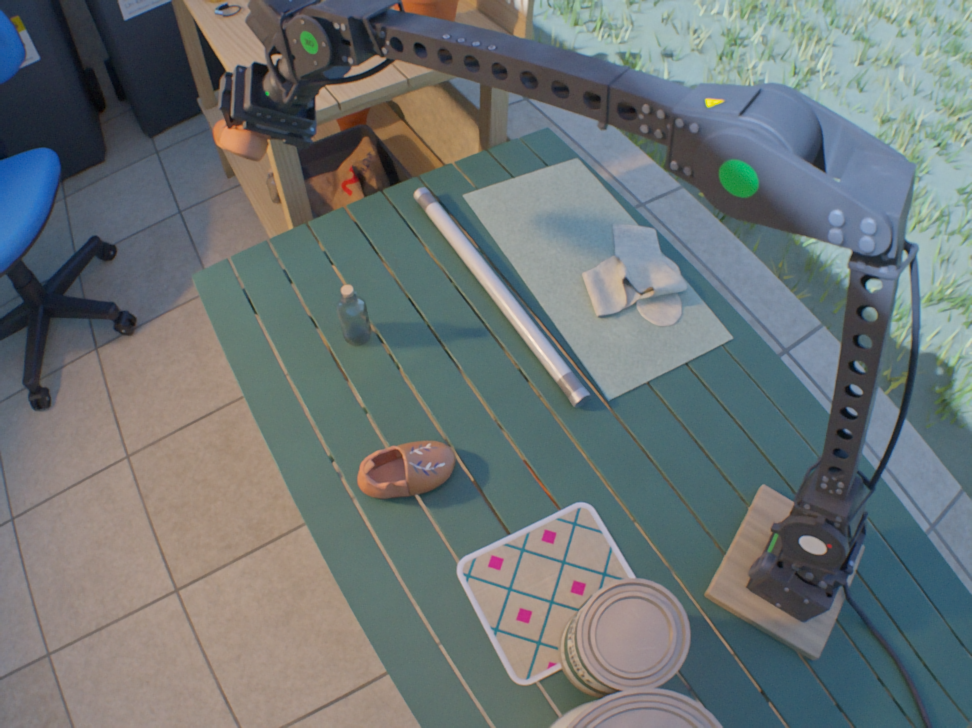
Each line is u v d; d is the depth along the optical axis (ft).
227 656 4.282
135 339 5.739
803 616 2.176
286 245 3.234
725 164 1.213
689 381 2.856
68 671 4.078
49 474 4.958
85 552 4.616
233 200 6.731
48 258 6.301
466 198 3.419
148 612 4.406
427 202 3.303
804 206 1.155
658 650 1.868
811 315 3.624
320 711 4.115
